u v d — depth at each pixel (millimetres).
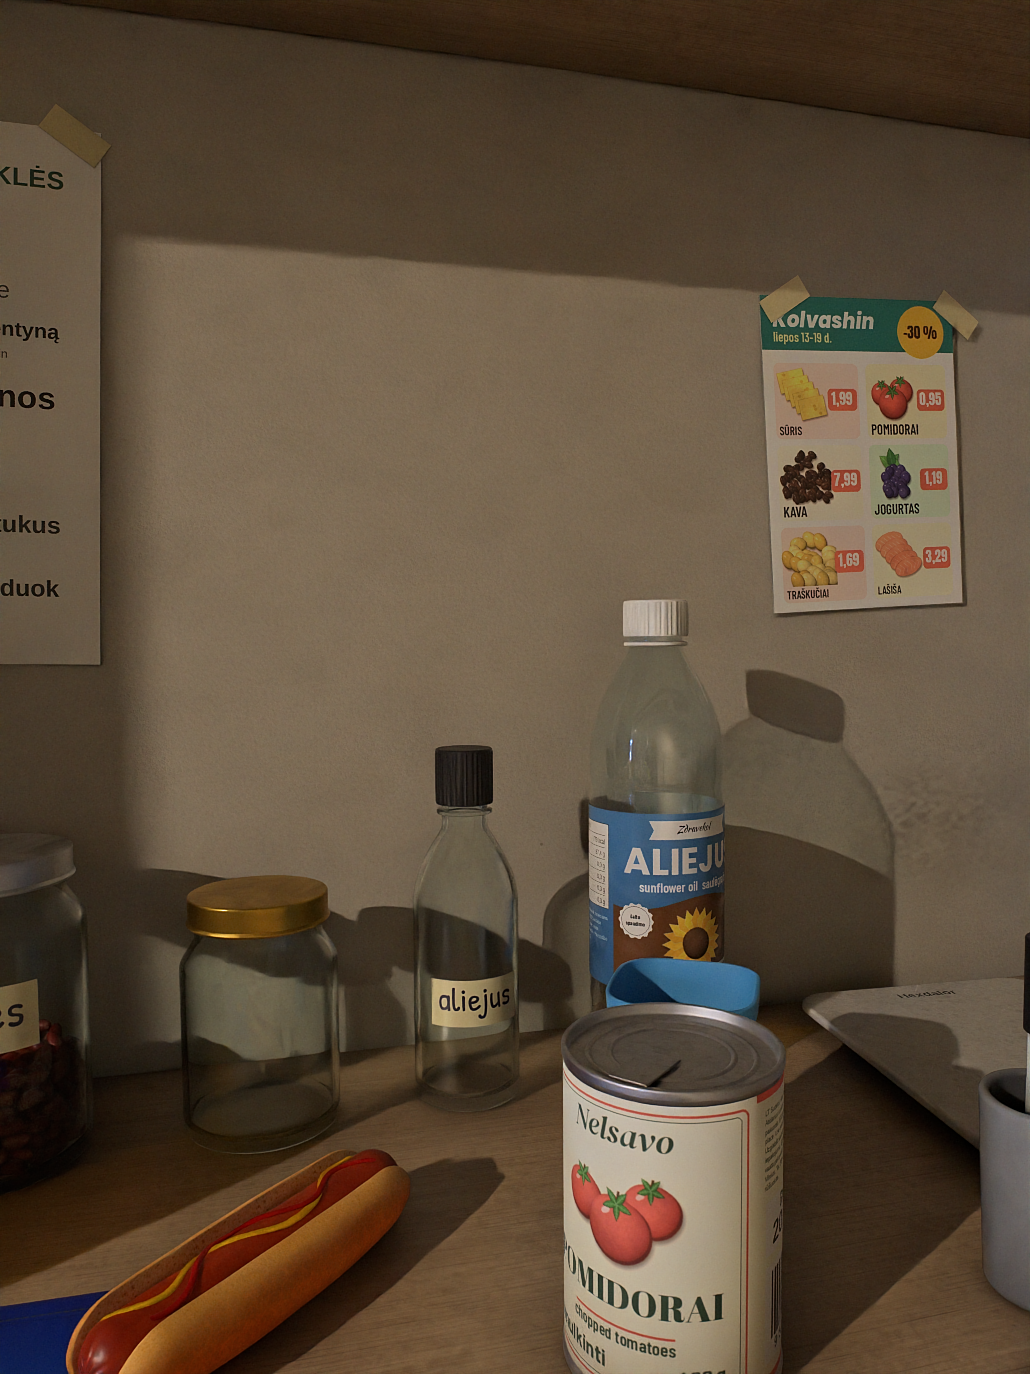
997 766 712
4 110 535
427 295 597
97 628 554
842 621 676
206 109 561
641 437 634
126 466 558
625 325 629
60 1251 400
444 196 597
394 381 594
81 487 549
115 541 558
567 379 620
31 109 538
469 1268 389
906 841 695
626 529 634
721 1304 306
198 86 559
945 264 685
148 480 561
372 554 595
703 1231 304
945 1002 620
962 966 712
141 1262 393
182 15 550
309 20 557
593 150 619
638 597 638
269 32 568
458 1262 393
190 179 560
